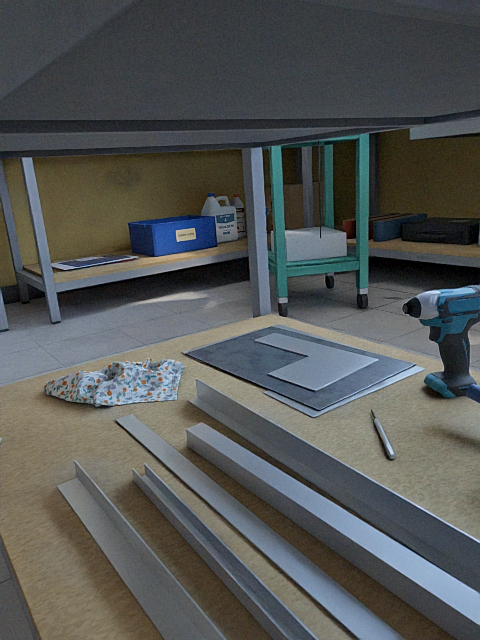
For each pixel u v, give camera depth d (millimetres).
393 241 2598
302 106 597
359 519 551
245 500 645
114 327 2176
